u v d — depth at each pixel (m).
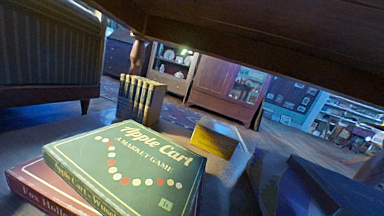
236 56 0.498
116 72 2.299
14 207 0.177
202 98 1.901
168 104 1.793
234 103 1.838
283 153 1.329
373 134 2.705
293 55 0.447
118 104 0.546
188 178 0.243
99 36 0.623
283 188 0.273
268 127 2.536
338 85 0.430
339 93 0.443
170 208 0.176
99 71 0.711
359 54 0.327
